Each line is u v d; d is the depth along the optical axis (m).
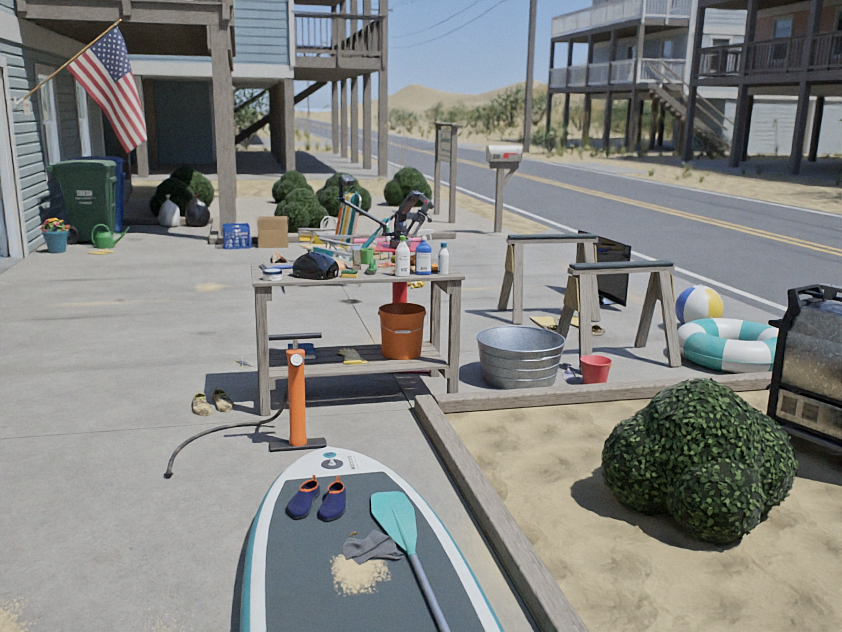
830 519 3.424
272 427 4.309
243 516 3.369
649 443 3.312
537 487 3.673
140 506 3.439
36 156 9.646
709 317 6.154
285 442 4.068
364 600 2.559
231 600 2.795
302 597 2.570
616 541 3.221
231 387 4.912
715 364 5.305
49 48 10.456
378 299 7.237
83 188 9.643
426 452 4.026
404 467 3.854
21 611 2.717
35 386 4.876
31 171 9.384
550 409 4.636
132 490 3.581
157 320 6.414
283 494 3.251
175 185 12.282
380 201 14.886
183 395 4.764
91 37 11.713
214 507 3.441
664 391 3.489
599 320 6.571
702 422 3.188
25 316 6.471
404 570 2.729
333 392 4.854
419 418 4.470
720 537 3.143
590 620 2.718
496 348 4.866
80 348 5.648
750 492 3.100
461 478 3.611
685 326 5.676
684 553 3.141
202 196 13.357
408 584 2.649
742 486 3.091
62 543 3.140
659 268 5.435
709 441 3.161
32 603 2.761
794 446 4.172
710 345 5.321
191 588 2.861
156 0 9.220
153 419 4.393
